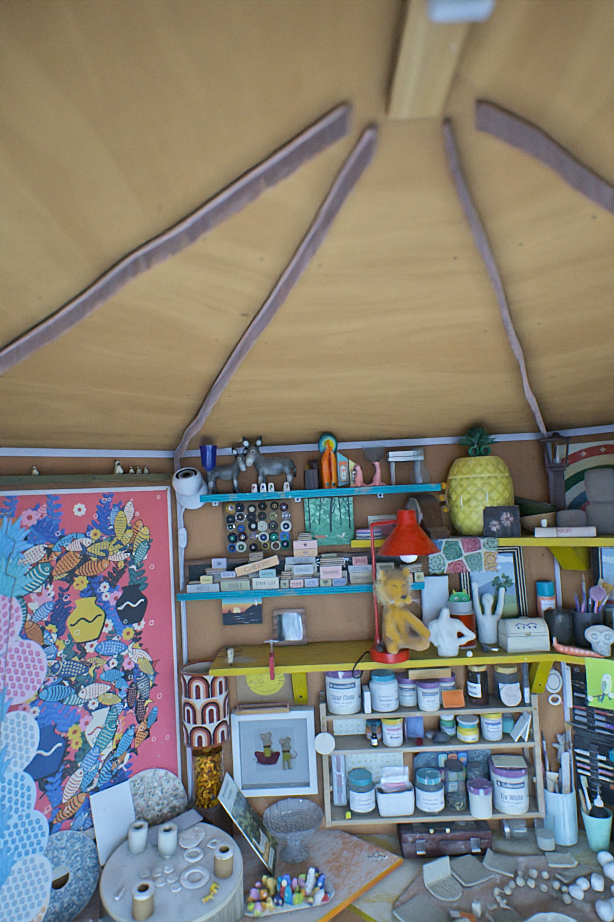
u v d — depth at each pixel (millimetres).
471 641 1641
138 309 1021
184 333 1140
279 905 1433
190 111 625
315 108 695
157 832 1542
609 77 632
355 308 1134
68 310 952
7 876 1236
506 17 592
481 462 1614
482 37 623
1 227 703
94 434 1531
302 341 1242
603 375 1375
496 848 1666
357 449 1820
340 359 1322
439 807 1667
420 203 881
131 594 1688
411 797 1667
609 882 1487
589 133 722
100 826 1544
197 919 1266
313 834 1748
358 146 765
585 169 780
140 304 1008
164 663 1750
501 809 1664
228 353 1270
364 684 1788
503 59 644
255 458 1721
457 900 1450
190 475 1738
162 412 1500
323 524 1803
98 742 1589
